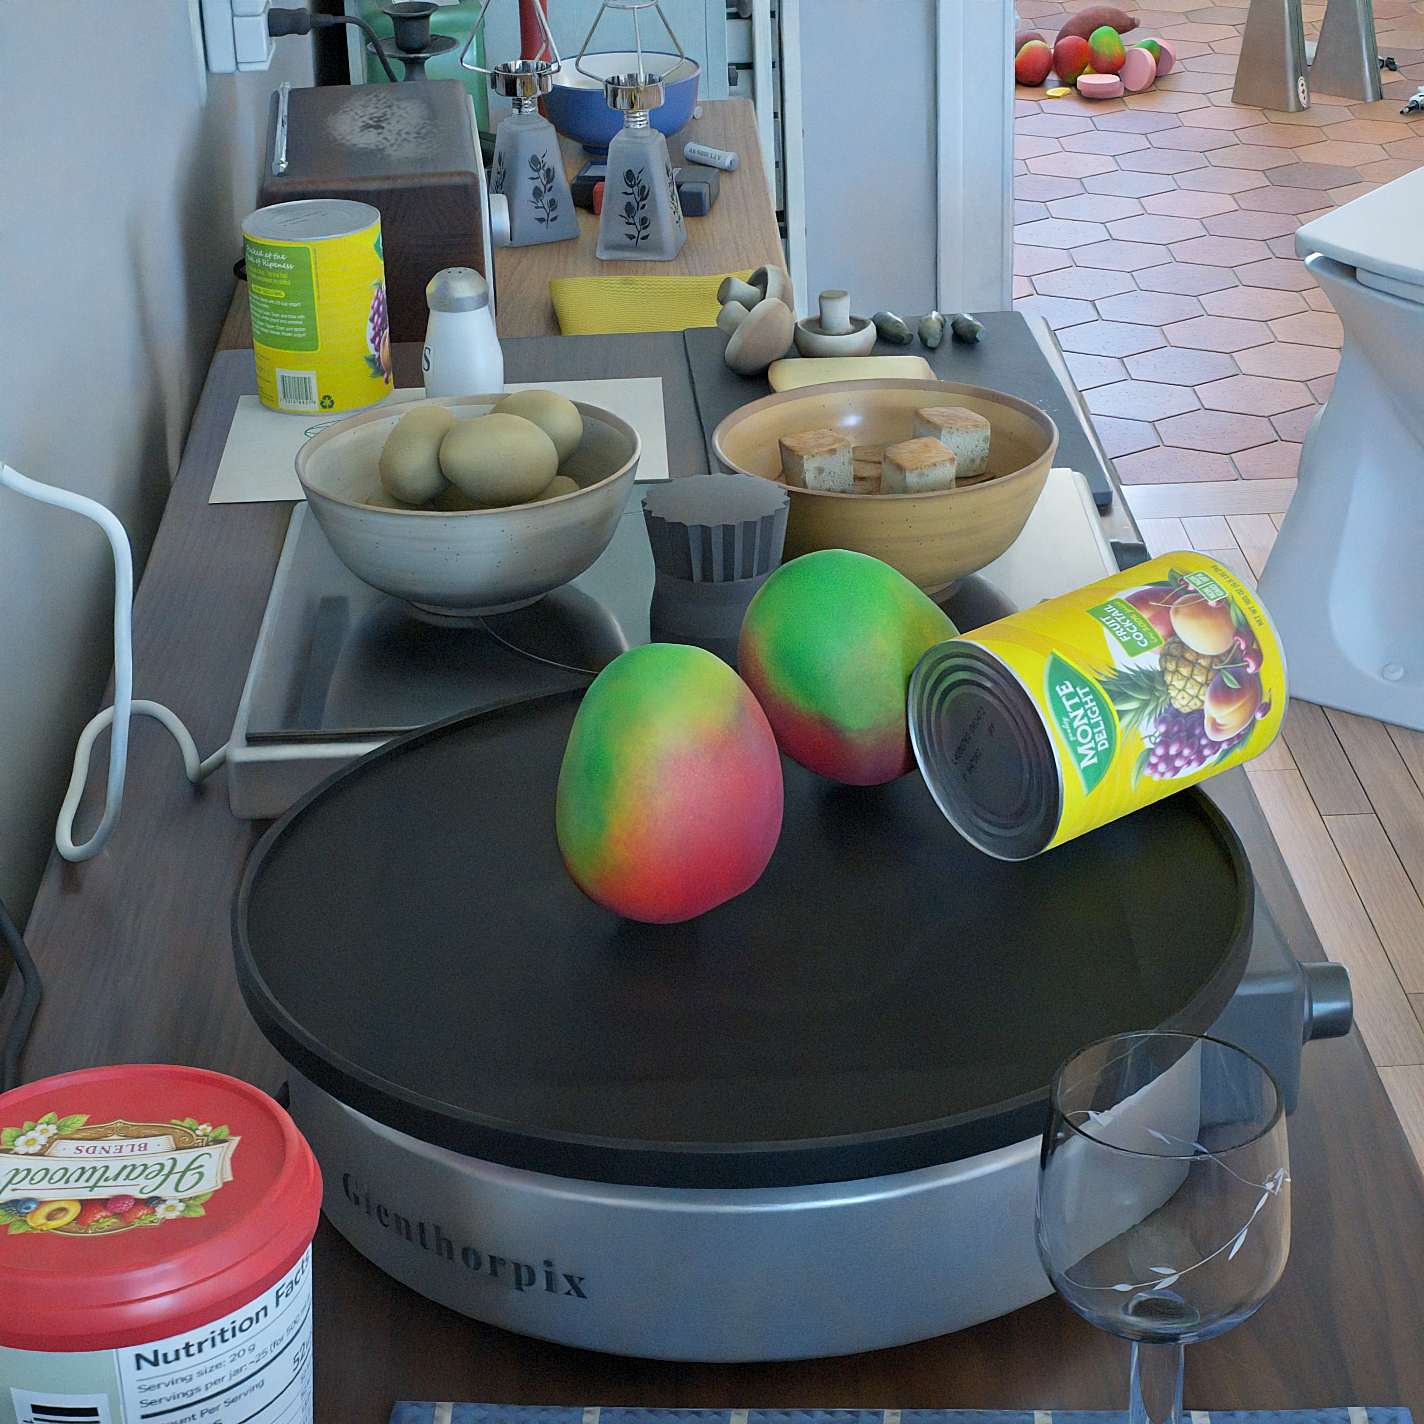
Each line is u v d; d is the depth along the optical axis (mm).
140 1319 799
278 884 1029
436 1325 964
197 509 1606
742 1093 903
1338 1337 944
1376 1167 1026
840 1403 923
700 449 1662
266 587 1508
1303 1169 1026
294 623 1349
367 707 1268
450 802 1080
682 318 2044
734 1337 910
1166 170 5455
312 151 1955
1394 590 3414
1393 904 3040
